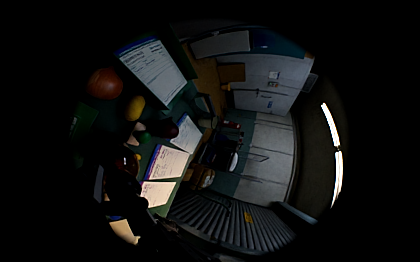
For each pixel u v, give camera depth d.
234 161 1.738
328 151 0.855
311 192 0.930
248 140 2.544
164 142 0.276
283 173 1.800
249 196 1.820
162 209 0.311
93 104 0.074
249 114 2.966
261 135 2.485
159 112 0.227
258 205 1.484
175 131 0.209
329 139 0.870
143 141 0.146
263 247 0.291
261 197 1.711
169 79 0.205
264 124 2.597
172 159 0.328
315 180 0.975
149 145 0.225
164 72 0.180
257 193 1.795
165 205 0.330
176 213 0.699
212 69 1.555
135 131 0.161
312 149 1.374
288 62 0.935
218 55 1.060
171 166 0.330
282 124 2.407
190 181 1.633
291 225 0.577
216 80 1.878
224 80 2.019
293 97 1.664
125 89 0.121
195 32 0.369
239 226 0.679
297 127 2.177
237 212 1.067
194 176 1.658
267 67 1.299
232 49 0.719
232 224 0.706
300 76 1.054
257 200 1.705
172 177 0.352
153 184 0.255
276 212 1.150
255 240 0.407
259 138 2.463
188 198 1.179
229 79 1.948
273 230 0.553
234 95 2.524
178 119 0.307
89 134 0.075
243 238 0.449
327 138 0.929
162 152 0.274
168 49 0.147
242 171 2.190
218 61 1.586
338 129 0.650
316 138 1.286
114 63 0.063
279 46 0.535
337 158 0.546
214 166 2.483
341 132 0.580
